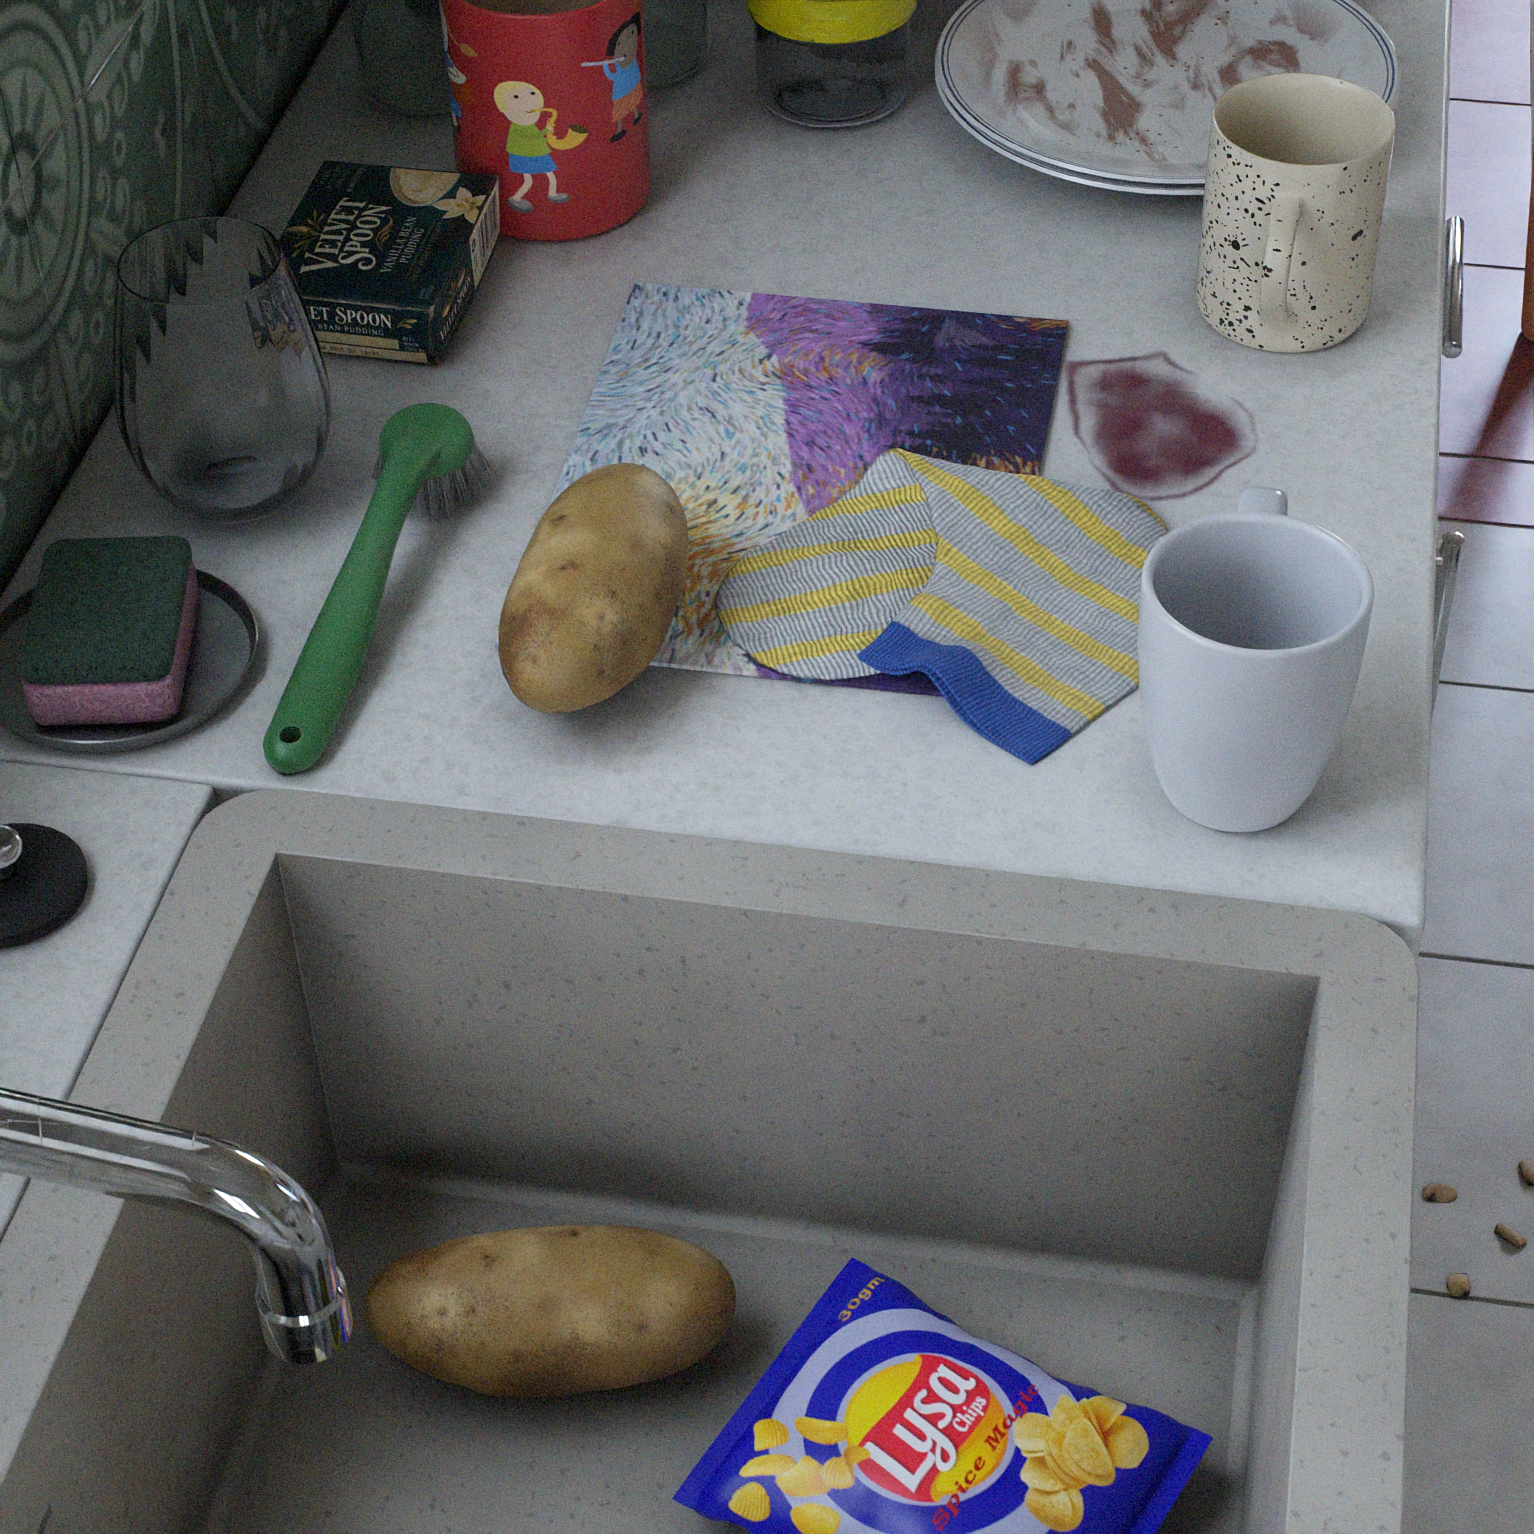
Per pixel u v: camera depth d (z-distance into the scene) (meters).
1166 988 1.090
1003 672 1.193
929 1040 1.130
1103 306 1.394
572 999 1.152
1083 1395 1.109
